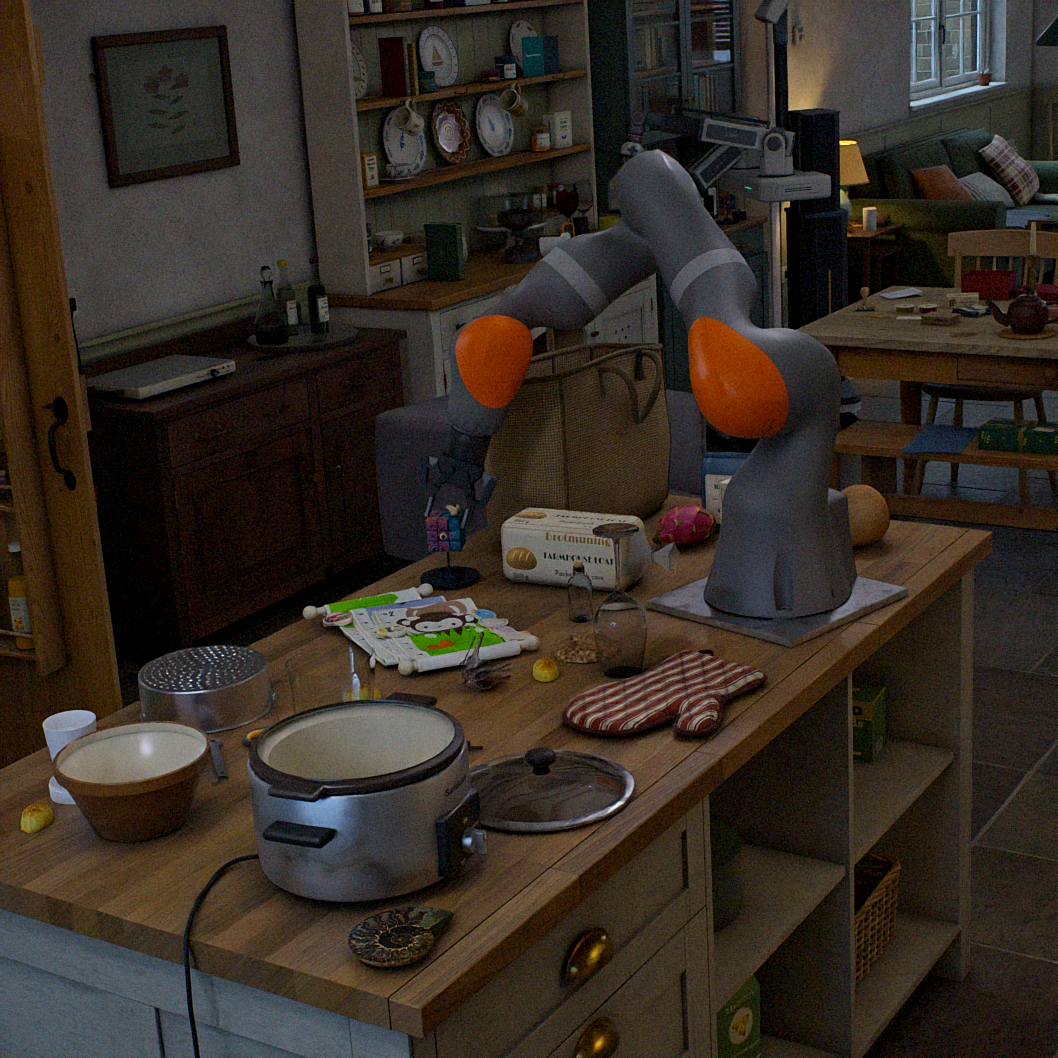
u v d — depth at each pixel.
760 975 3.205
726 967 2.765
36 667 4.677
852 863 3.054
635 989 2.426
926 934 3.529
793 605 2.959
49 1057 2.356
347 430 5.939
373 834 2.111
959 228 9.756
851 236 9.487
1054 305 6.167
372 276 6.331
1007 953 3.709
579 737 2.592
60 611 4.570
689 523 3.350
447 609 3.099
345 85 6.122
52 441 4.354
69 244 5.468
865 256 9.487
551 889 2.171
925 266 9.938
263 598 5.676
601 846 2.269
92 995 2.272
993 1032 3.445
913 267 9.974
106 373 5.478
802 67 9.601
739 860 2.891
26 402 4.404
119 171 5.574
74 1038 2.316
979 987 3.595
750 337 2.911
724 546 3.017
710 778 2.479
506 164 6.952
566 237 6.883
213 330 5.959
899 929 3.553
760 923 2.884
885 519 3.293
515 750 2.562
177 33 5.716
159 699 2.686
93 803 2.316
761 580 2.966
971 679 3.466
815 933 3.119
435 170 6.773
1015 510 5.739
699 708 2.595
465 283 6.448
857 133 10.229
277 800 2.129
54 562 4.536
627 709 2.612
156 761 2.467
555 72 7.240
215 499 5.447
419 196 6.826
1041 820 4.256
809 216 7.373
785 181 7.140
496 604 3.153
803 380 2.896
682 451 5.411
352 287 6.341
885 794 3.295
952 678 3.420
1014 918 3.839
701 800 2.532
